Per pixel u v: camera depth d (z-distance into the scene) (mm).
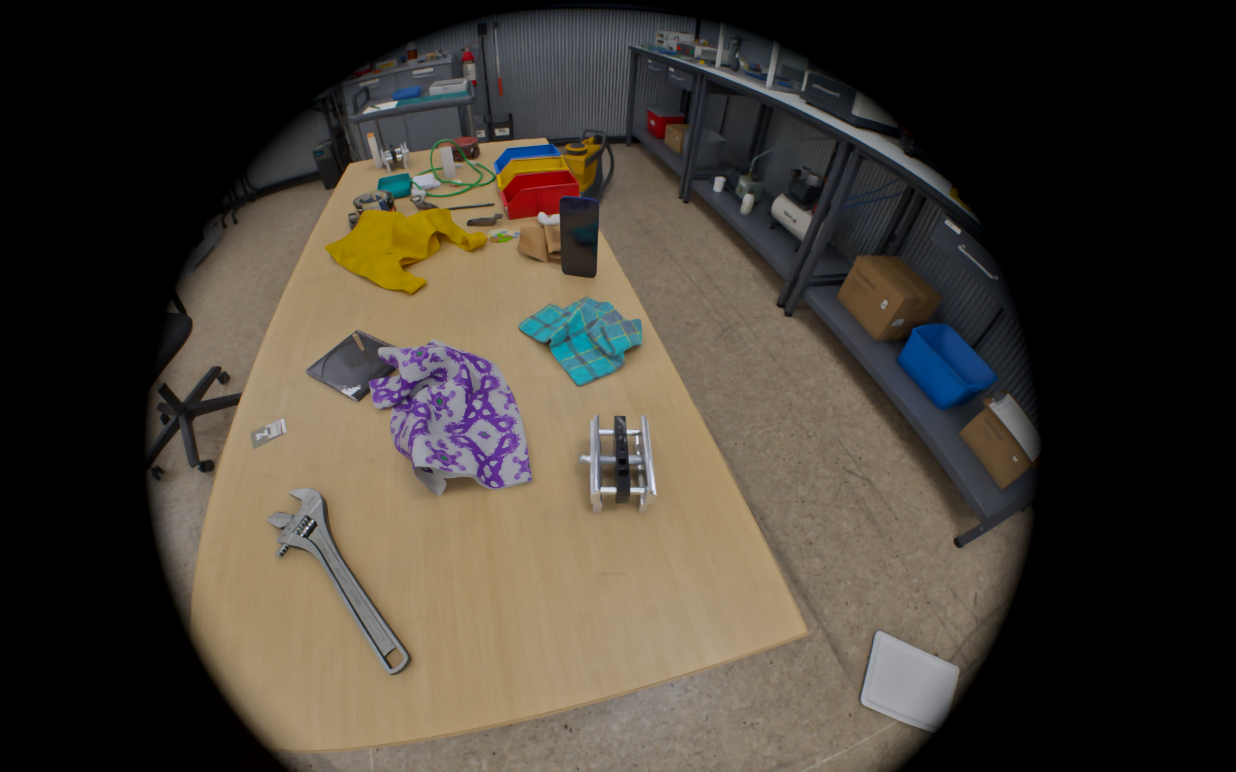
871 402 1666
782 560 1246
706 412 1602
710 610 440
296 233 2514
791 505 1363
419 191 1049
